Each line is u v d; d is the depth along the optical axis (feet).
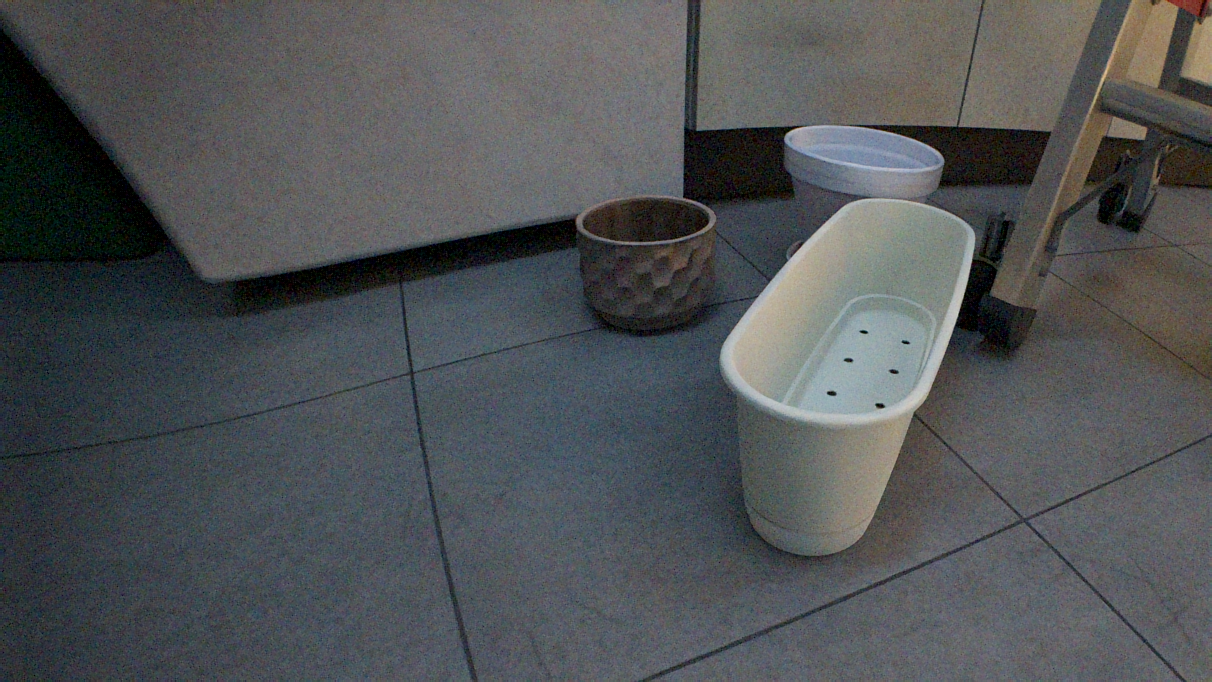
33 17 1.363
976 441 1.934
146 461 1.401
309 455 1.507
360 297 2.096
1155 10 3.422
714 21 2.327
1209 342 2.740
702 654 1.302
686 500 1.599
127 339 1.745
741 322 1.387
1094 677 1.388
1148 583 1.615
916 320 2.307
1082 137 1.909
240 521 1.319
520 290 2.236
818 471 1.311
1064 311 2.689
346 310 2.024
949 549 1.606
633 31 2.061
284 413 1.606
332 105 1.702
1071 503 1.796
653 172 2.474
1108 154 4.345
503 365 1.895
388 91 1.762
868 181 2.103
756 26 2.428
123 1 1.401
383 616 1.222
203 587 1.180
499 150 2.081
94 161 1.968
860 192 2.133
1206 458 2.065
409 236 2.082
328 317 1.980
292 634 1.147
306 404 1.646
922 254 2.196
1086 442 2.017
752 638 1.351
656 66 2.192
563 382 1.871
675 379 1.951
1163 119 1.833
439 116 1.893
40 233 1.951
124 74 1.461
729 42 2.418
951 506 1.717
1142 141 4.439
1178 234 3.895
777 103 2.719
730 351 1.300
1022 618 1.482
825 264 1.881
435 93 1.842
